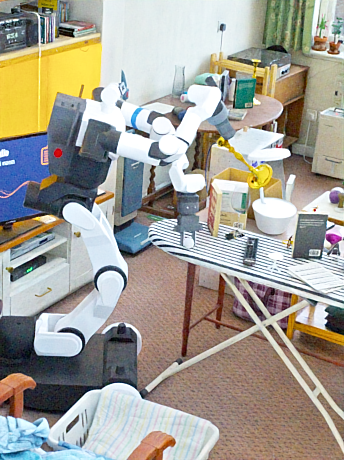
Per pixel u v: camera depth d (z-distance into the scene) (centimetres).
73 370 415.4
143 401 382.4
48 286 484.7
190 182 389.2
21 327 412.6
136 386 406.4
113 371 409.0
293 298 480.6
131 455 292.8
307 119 759.3
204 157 697.2
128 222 585.3
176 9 616.1
